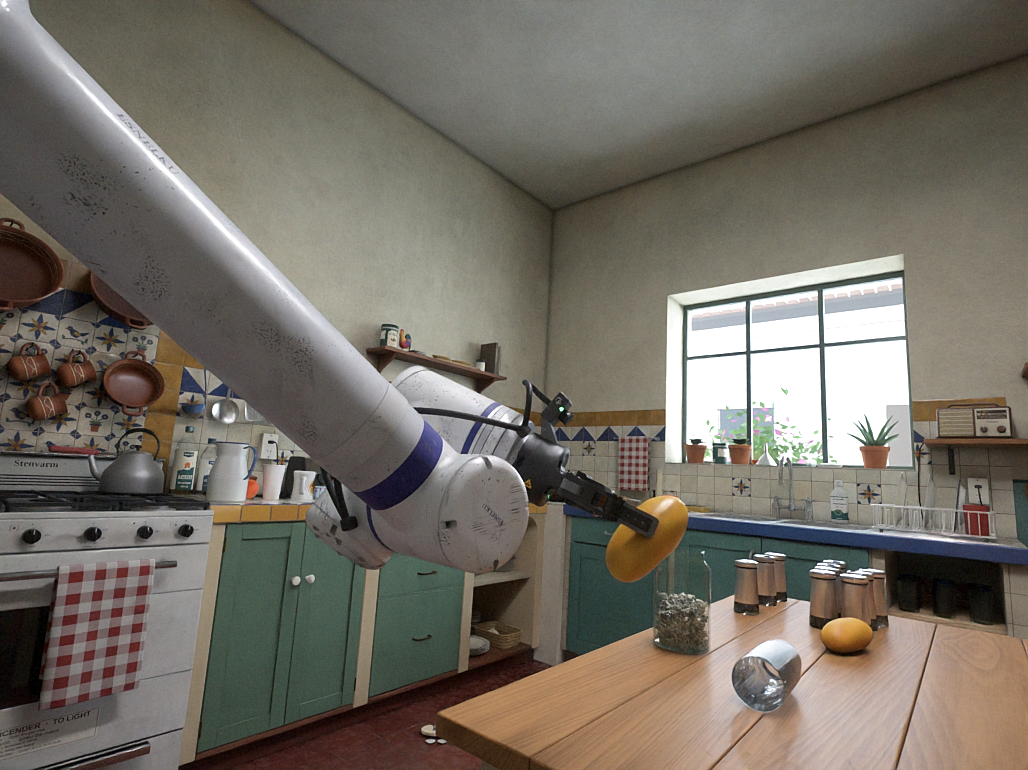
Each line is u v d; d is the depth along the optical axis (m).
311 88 2.774
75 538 1.464
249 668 1.887
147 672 1.569
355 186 2.947
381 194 3.079
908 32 2.503
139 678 1.494
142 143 0.328
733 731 0.664
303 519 2.051
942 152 2.745
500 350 3.543
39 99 0.290
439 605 2.557
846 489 2.788
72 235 0.317
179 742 1.626
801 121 3.157
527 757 0.578
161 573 1.611
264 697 1.920
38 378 1.890
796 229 3.150
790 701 0.767
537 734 0.628
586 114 3.208
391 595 2.352
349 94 2.950
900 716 0.735
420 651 2.456
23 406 1.855
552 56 2.777
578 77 2.914
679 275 3.586
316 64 2.804
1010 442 2.235
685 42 2.639
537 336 4.135
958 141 2.708
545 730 0.639
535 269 4.163
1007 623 1.912
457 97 3.125
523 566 3.187
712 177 3.542
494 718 0.663
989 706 0.787
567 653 3.079
